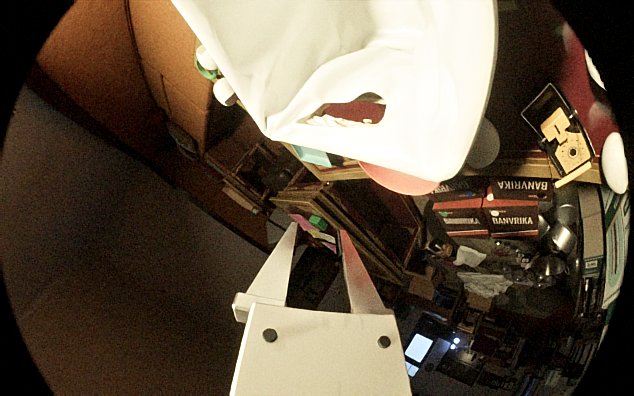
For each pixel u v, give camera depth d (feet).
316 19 0.387
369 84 0.378
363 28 0.421
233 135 7.437
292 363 0.190
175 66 2.011
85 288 3.460
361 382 0.175
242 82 0.378
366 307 0.365
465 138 0.198
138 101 3.250
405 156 0.326
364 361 0.201
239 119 5.896
